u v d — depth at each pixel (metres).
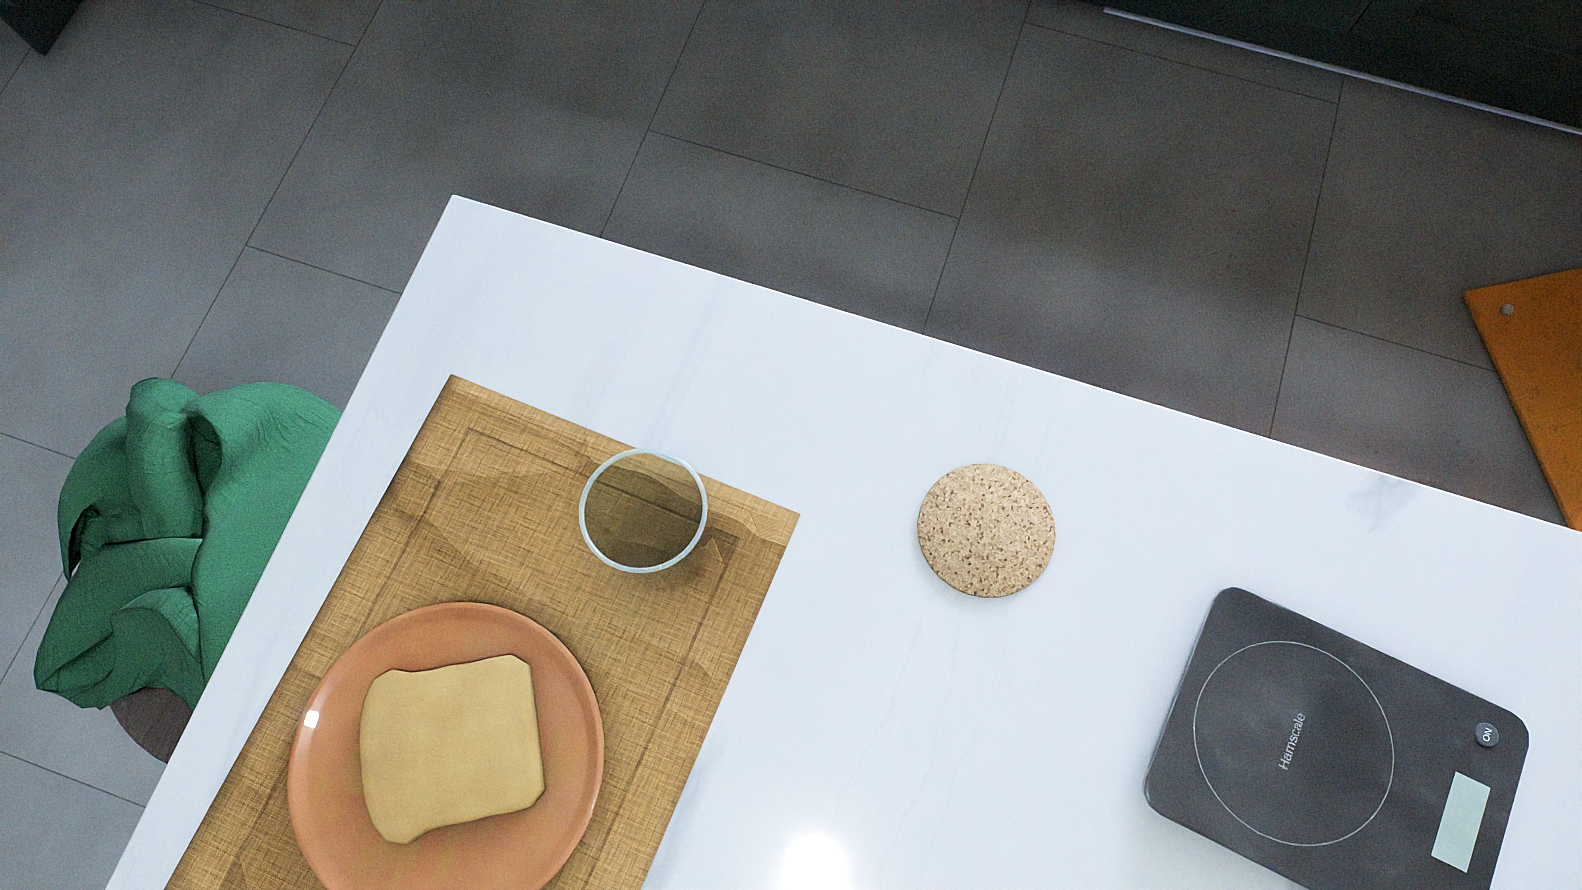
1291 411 1.691
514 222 0.786
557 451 0.726
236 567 0.868
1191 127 1.861
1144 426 0.728
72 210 1.839
